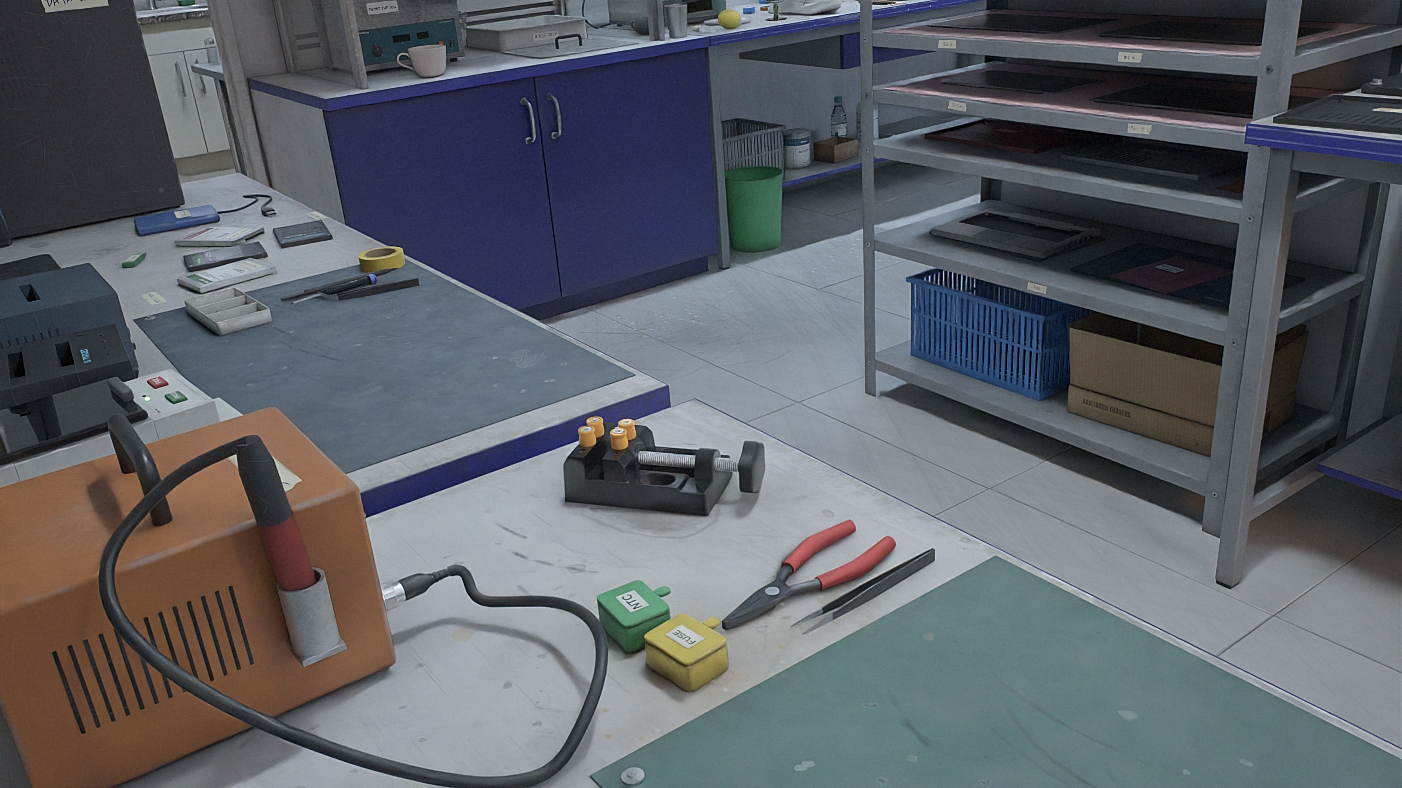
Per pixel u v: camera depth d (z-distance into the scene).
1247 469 1.865
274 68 3.405
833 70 4.681
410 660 0.680
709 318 3.403
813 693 0.623
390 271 1.415
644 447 0.852
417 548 0.799
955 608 0.685
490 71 3.096
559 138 3.289
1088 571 2.045
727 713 0.613
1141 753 0.563
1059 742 0.574
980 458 2.468
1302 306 2.060
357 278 1.389
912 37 2.362
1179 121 1.966
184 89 5.504
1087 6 2.502
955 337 2.625
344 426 0.997
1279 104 1.796
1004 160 2.317
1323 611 1.889
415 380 1.083
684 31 3.473
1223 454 2.053
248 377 1.123
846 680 0.631
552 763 0.575
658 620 0.671
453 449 0.942
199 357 1.186
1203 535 2.125
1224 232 2.398
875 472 2.446
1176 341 2.461
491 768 0.589
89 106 1.722
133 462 0.587
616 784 0.570
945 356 2.734
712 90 3.577
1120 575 2.026
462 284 1.355
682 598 0.718
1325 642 1.815
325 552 0.621
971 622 0.671
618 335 3.325
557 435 0.976
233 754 0.614
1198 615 1.904
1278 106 1.796
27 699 0.550
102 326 1.068
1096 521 2.198
